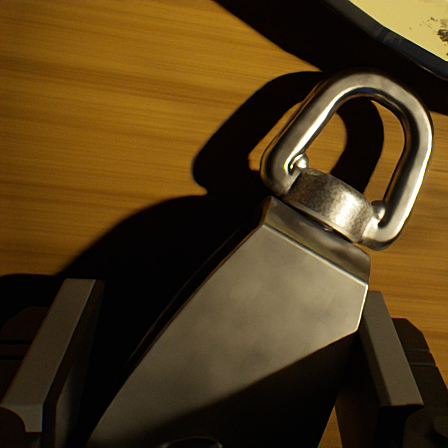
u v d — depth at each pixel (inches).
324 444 5.54
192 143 5.37
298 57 5.62
